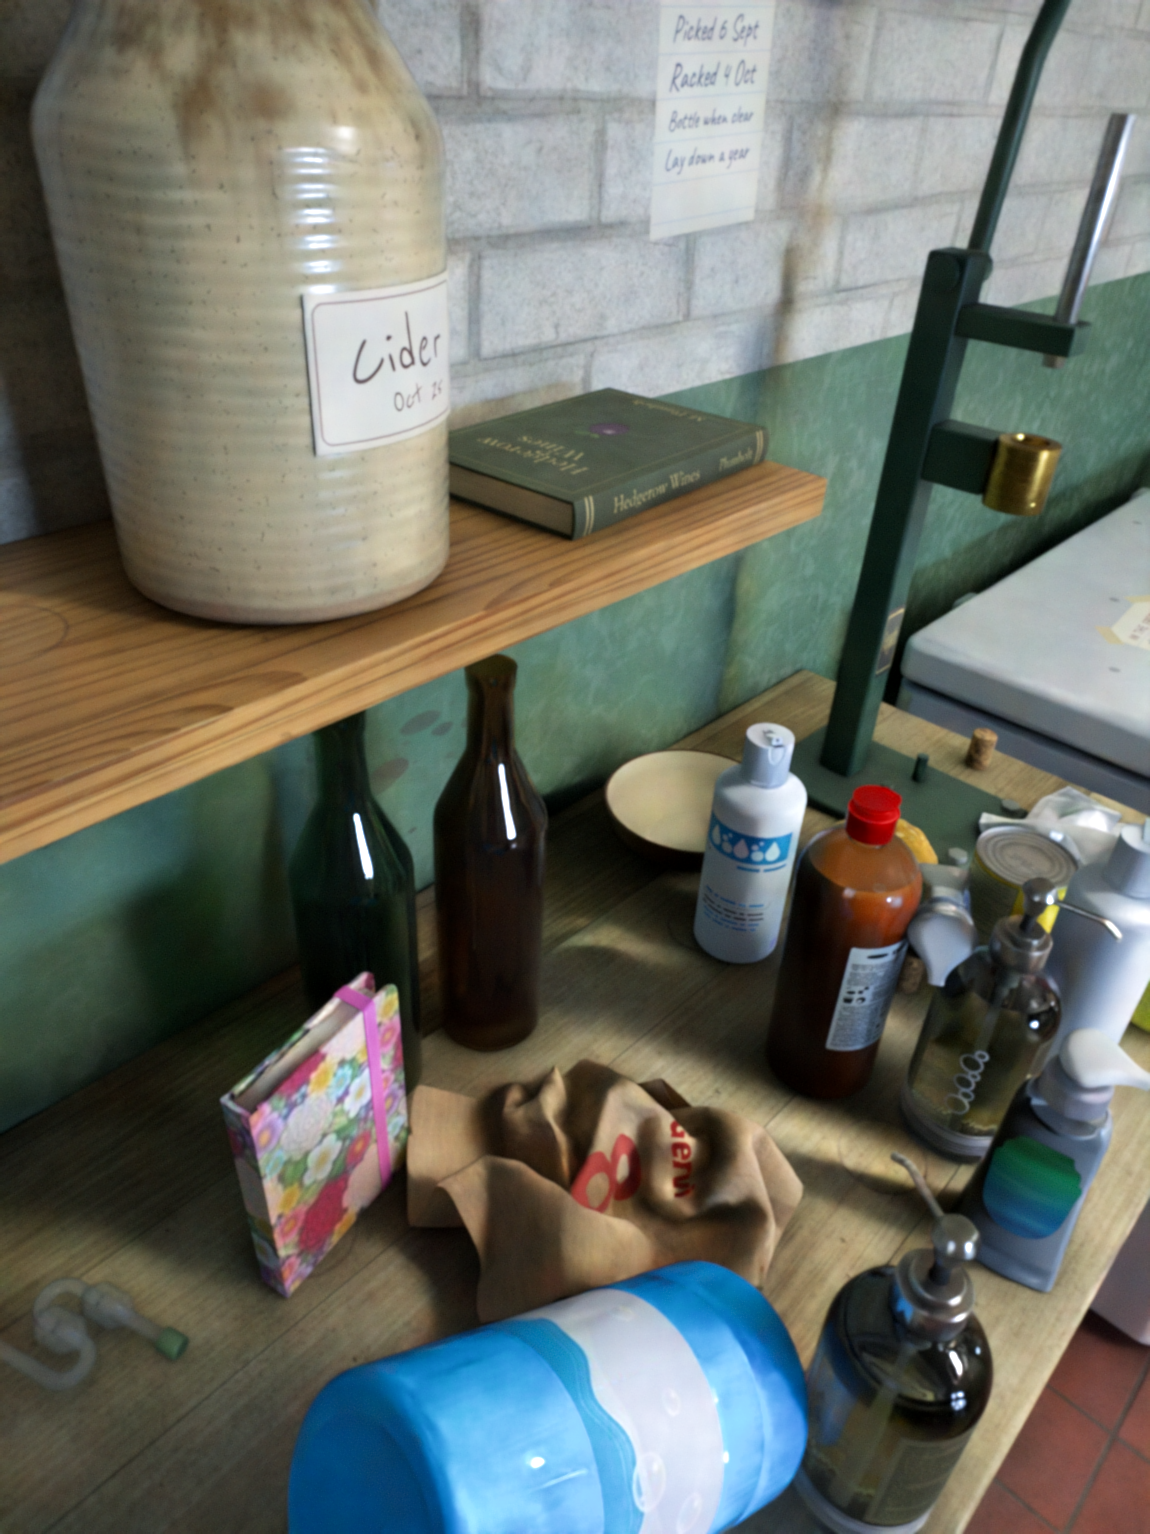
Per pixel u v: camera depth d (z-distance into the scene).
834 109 0.876
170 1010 0.754
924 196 1.033
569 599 0.537
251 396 0.407
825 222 0.932
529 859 0.946
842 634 1.316
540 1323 0.451
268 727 0.429
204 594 0.456
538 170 0.683
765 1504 0.490
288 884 0.788
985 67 1.016
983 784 1.080
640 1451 0.416
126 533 0.465
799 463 1.070
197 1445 0.542
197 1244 0.632
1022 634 1.214
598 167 0.718
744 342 0.919
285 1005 0.790
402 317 0.421
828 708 1.193
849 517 1.199
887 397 1.147
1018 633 1.216
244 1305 0.602
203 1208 0.651
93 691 0.420
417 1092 0.678
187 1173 0.670
